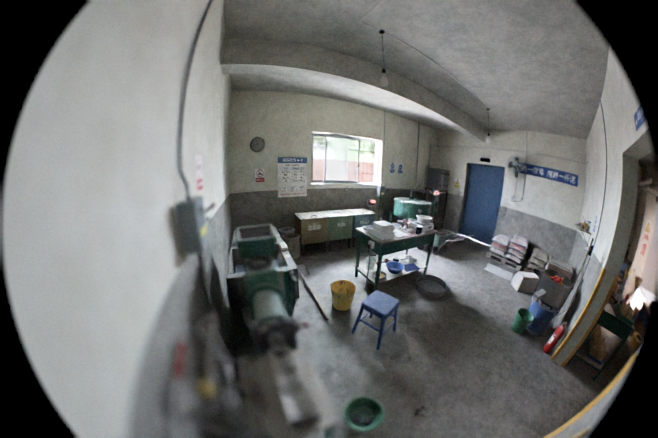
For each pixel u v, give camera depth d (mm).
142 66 222
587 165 1106
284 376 621
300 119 3319
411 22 956
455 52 1207
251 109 2870
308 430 407
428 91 2408
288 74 1737
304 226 3359
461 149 4351
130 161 314
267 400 513
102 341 125
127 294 269
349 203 4342
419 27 998
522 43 516
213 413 447
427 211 4051
